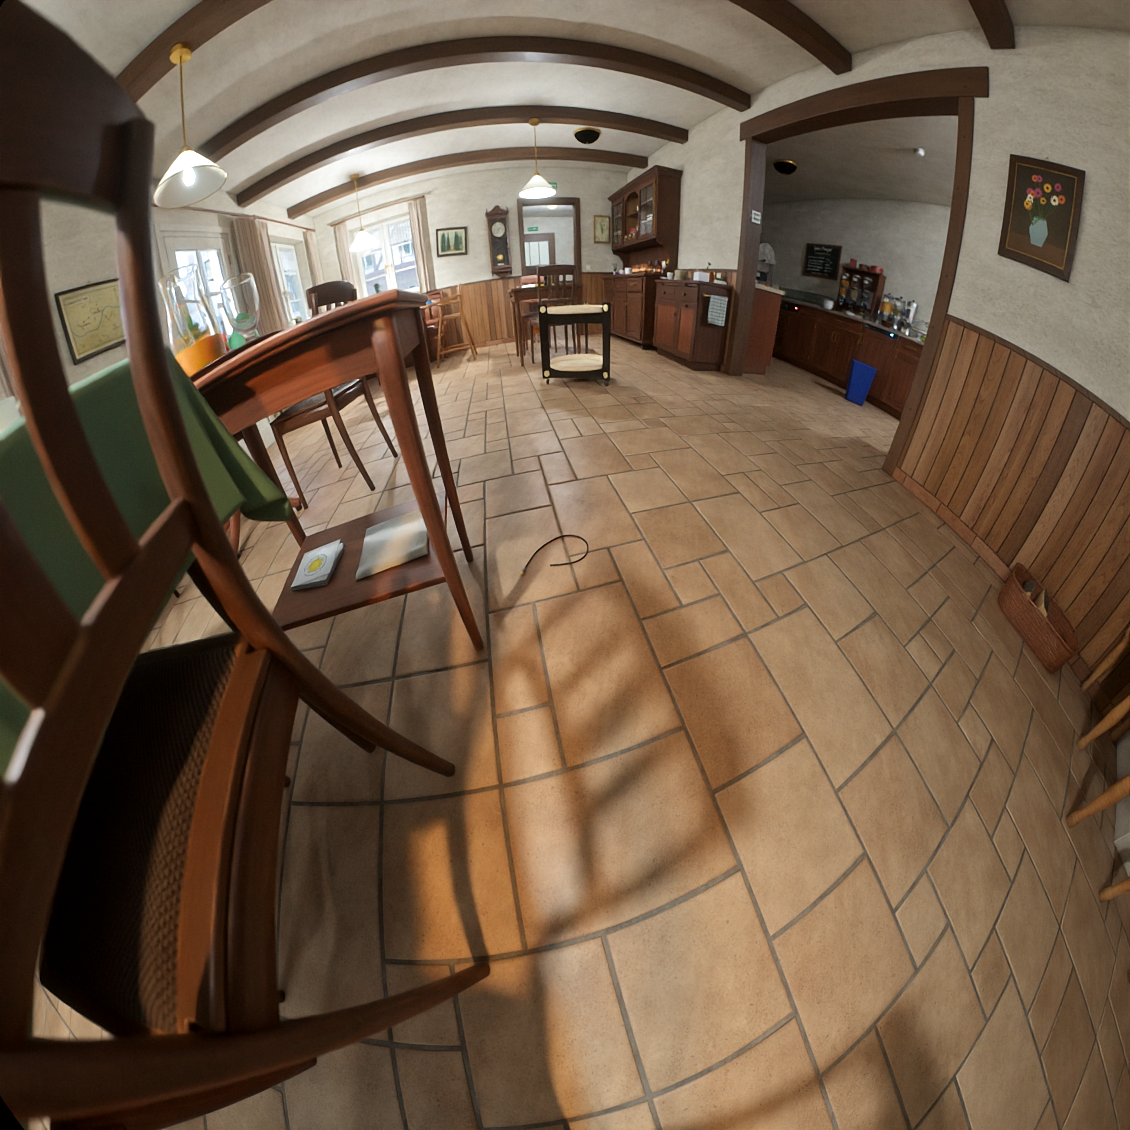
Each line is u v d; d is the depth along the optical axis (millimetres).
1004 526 715
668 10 622
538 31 844
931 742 444
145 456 121
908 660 617
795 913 319
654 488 1270
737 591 865
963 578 796
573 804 513
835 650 688
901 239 1871
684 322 2779
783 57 713
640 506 1180
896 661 625
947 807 326
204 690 168
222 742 150
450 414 2105
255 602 215
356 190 2205
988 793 286
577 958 325
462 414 2075
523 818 495
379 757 554
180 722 136
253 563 1026
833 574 886
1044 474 456
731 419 1896
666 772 546
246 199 1236
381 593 573
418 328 575
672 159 2489
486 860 437
